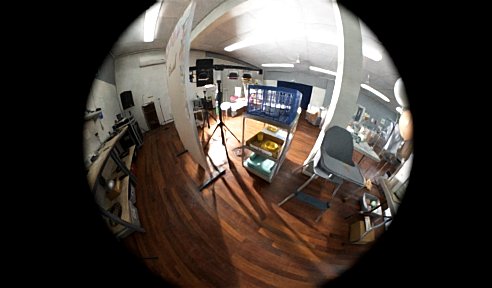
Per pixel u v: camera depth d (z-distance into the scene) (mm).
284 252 364
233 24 1184
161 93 2267
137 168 885
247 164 1129
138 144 1257
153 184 785
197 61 1099
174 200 718
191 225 540
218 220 652
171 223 478
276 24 1073
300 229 539
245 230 588
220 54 3404
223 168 1238
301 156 1556
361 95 2882
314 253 264
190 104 554
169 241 303
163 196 706
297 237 472
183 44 289
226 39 2014
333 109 673
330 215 567
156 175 927
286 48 2382
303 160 1459
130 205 295
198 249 348
